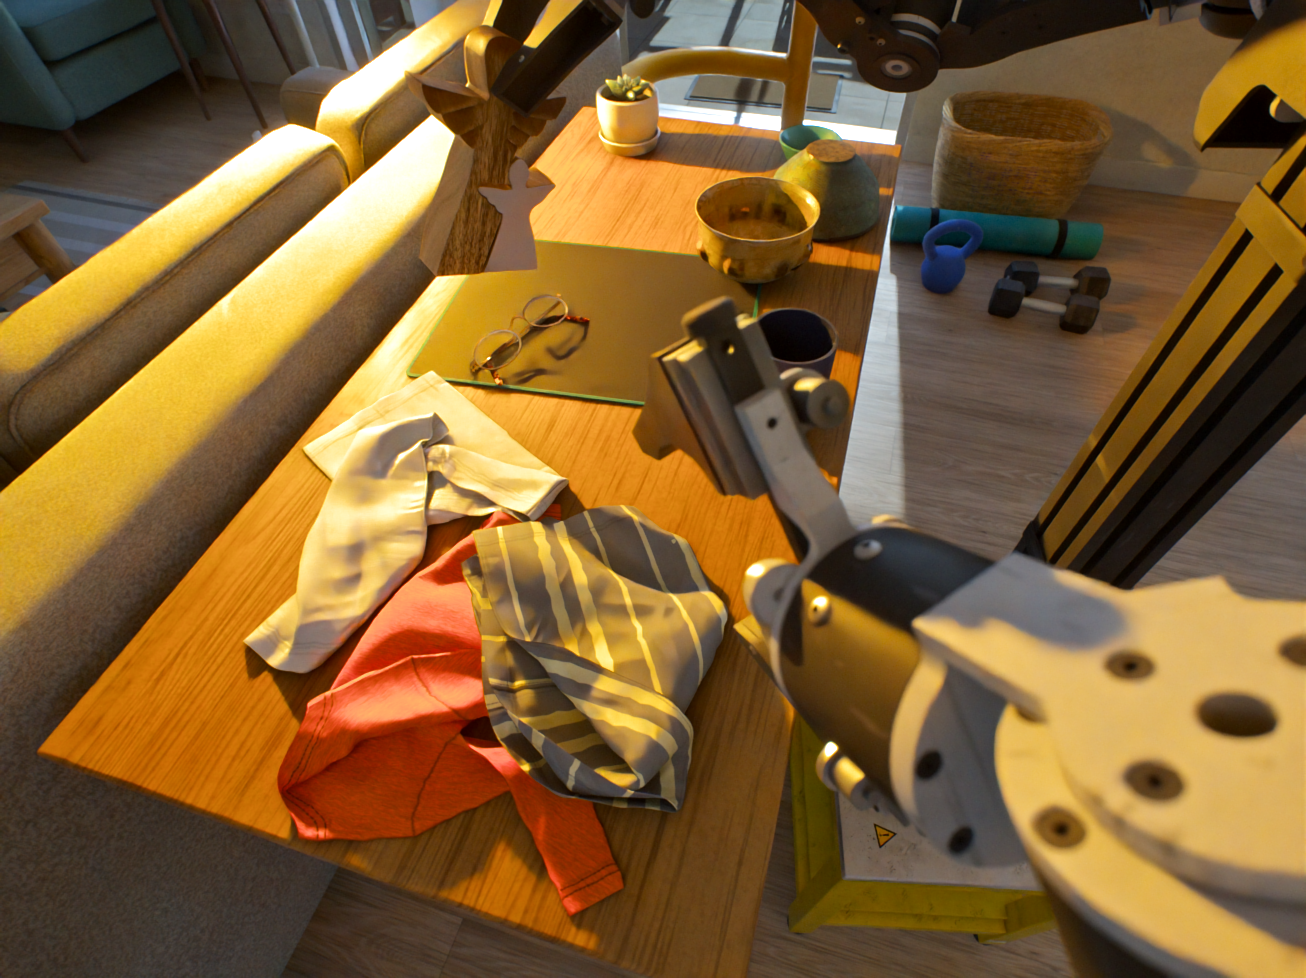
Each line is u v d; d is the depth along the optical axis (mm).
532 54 398
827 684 148
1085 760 86
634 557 579
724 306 158
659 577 572
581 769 447
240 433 657
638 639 513
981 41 465
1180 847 73
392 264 824
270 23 2729
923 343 1925
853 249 875
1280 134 358
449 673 511
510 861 447
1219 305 367
